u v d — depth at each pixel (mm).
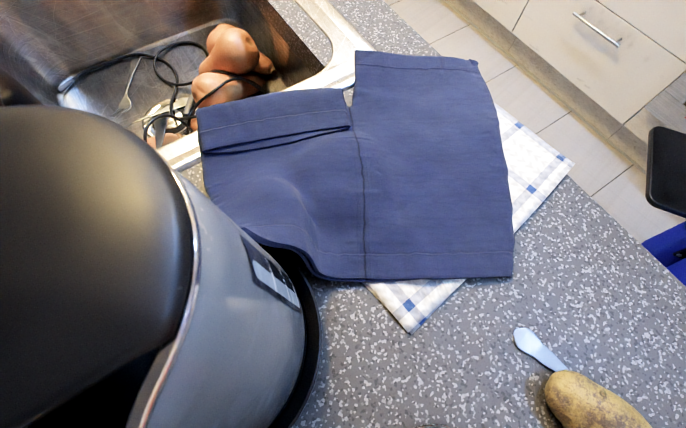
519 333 296
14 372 80
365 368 283
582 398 252
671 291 318
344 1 473
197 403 112
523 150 374
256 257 169
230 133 359
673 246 1015
